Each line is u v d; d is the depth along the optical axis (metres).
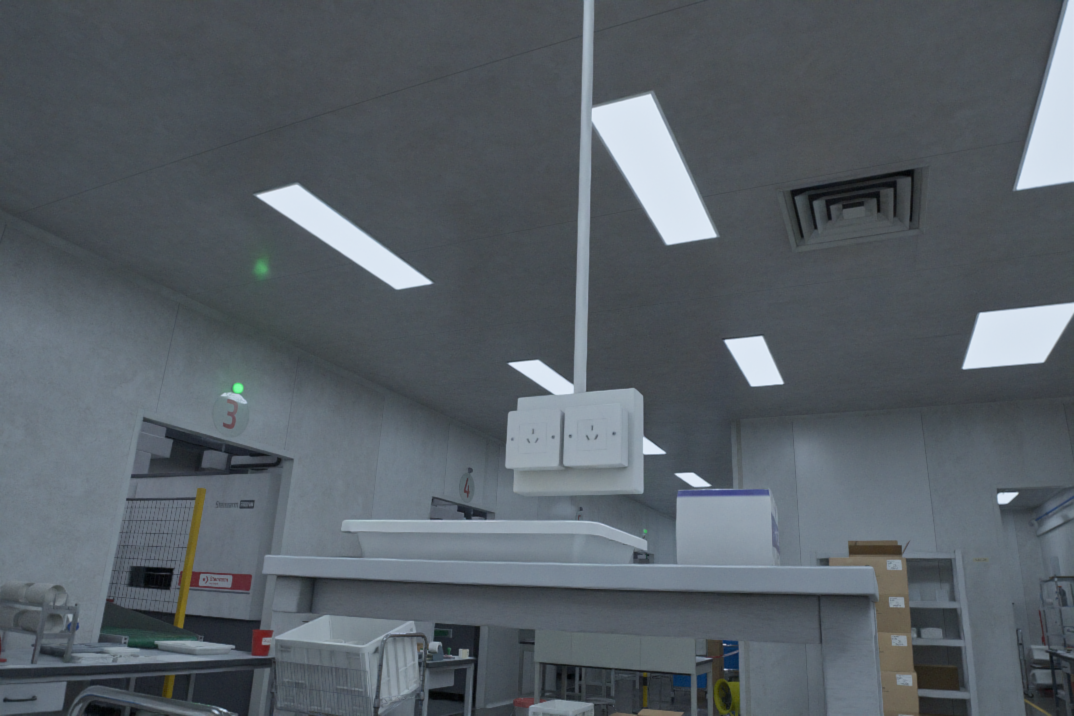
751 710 6.628
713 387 6.455
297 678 3.881
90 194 3.664
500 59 2.638
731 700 7.975
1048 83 2.570
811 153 3.095
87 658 3.340
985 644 6.016
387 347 5.791
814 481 7.027
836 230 3.695
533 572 0.676
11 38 2.585
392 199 3.617
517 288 4.591
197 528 5.377
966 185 3.256
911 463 6.708
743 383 6.304
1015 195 3.309
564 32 2.497
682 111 2.874
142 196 3.669
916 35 2.416
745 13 2.373
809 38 2.462
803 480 7.074
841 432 7.061
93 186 3.587
